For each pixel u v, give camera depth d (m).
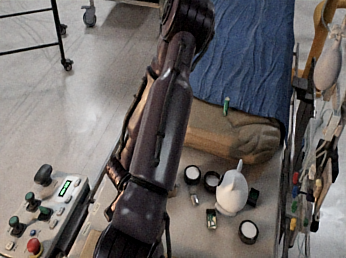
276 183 0.954
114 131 2.225
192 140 0.998
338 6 2.607
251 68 1.154
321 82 0.662
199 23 0.473
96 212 0.884
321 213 1.854
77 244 0.826
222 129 0.979
